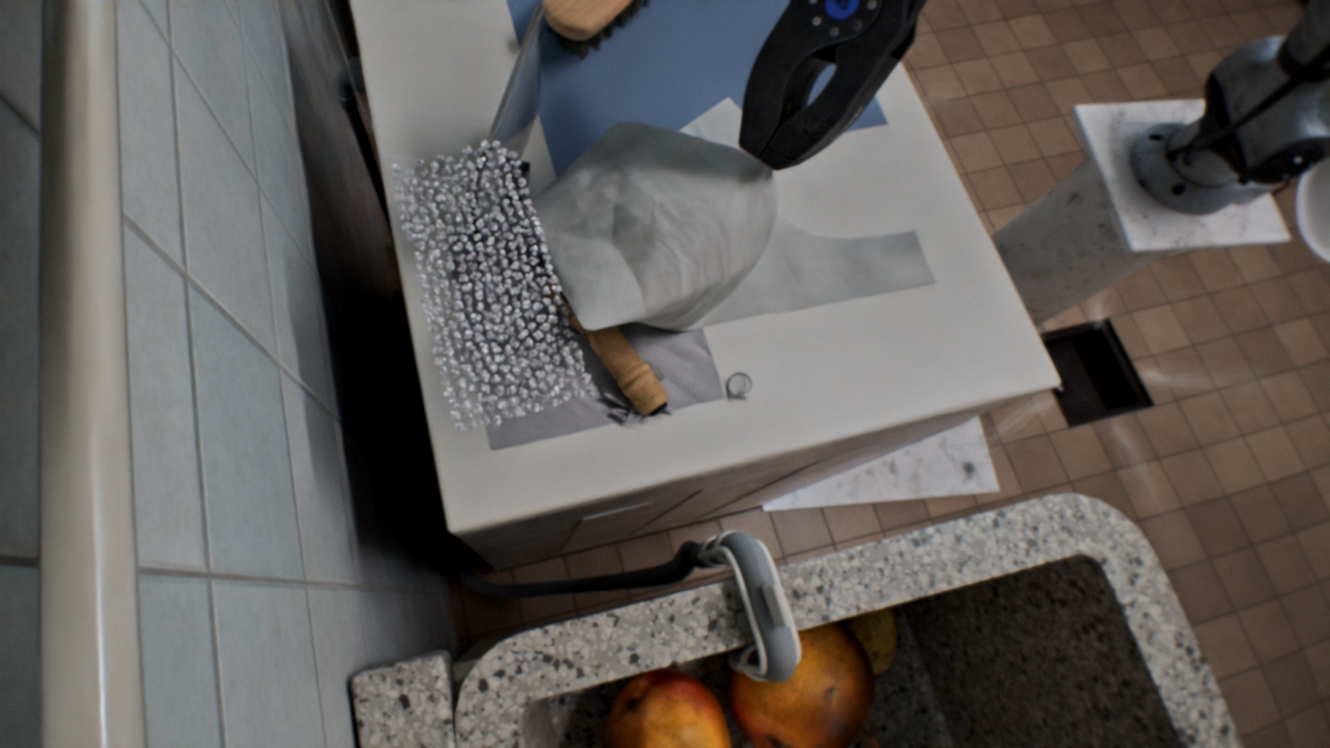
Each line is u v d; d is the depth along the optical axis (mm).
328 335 727
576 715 762
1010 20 1823
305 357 607
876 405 587
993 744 689
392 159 662
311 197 798
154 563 279
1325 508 1399
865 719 674
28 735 190
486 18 721
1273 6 1859
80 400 182
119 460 184
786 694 669
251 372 453
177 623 286
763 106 448
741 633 516
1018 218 898
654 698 685
